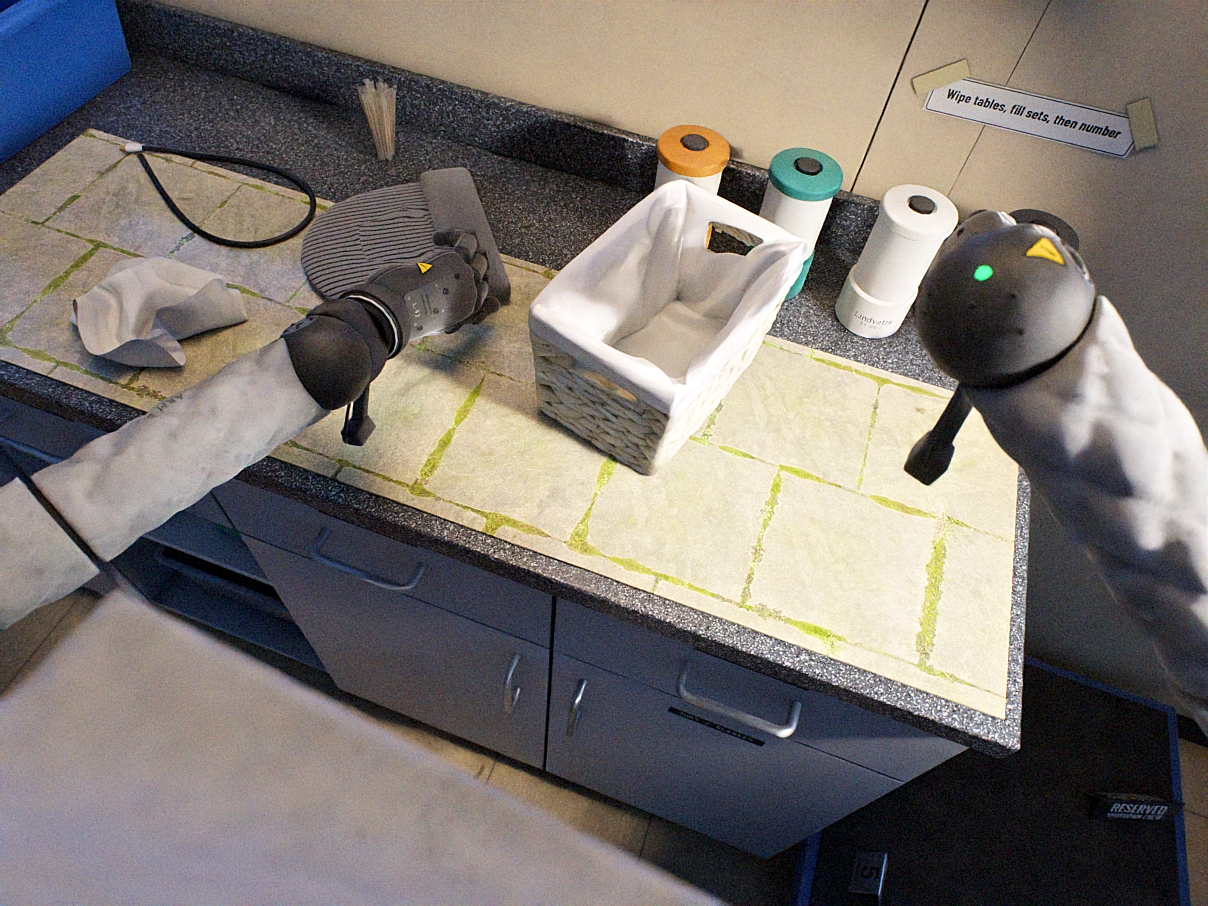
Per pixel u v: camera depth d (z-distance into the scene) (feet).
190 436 1.700
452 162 3.210
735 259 2.483
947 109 2.582
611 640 2.559
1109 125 2.455
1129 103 2.393
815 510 2.369
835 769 2.777
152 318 2.508
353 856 0.469
